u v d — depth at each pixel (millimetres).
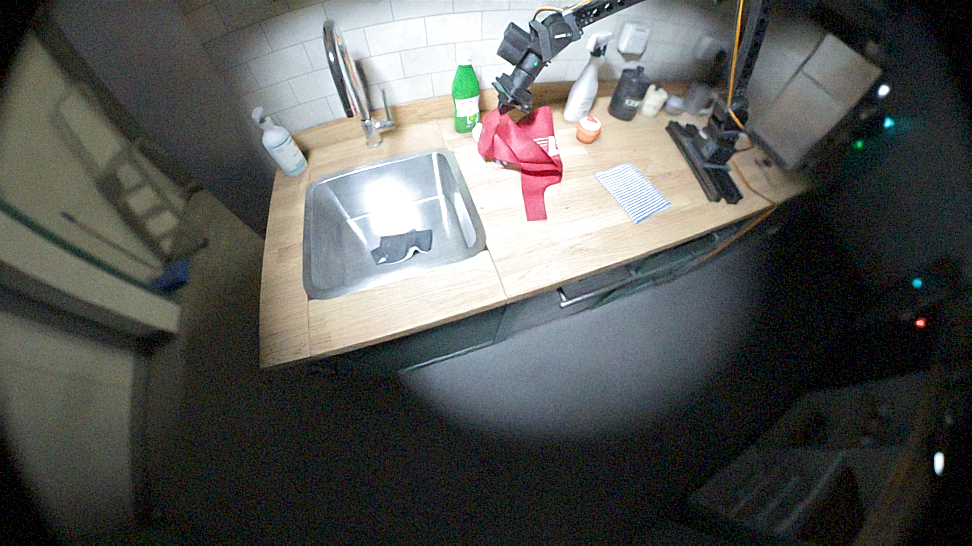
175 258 1522
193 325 1298
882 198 1165
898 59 676
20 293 426
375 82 621
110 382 846
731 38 721
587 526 926
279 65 489
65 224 722
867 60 336
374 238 773
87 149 854
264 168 708
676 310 1423
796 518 444
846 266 1593
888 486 251
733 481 876
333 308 487
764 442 913
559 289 748
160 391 1081
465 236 755
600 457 1074
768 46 617
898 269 1109
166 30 304
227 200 737
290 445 1053
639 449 1082
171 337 1247
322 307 487
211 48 384
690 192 659
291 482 970
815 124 576
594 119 679
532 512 966
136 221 1222
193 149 549
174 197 1662
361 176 680
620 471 1038
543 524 938
